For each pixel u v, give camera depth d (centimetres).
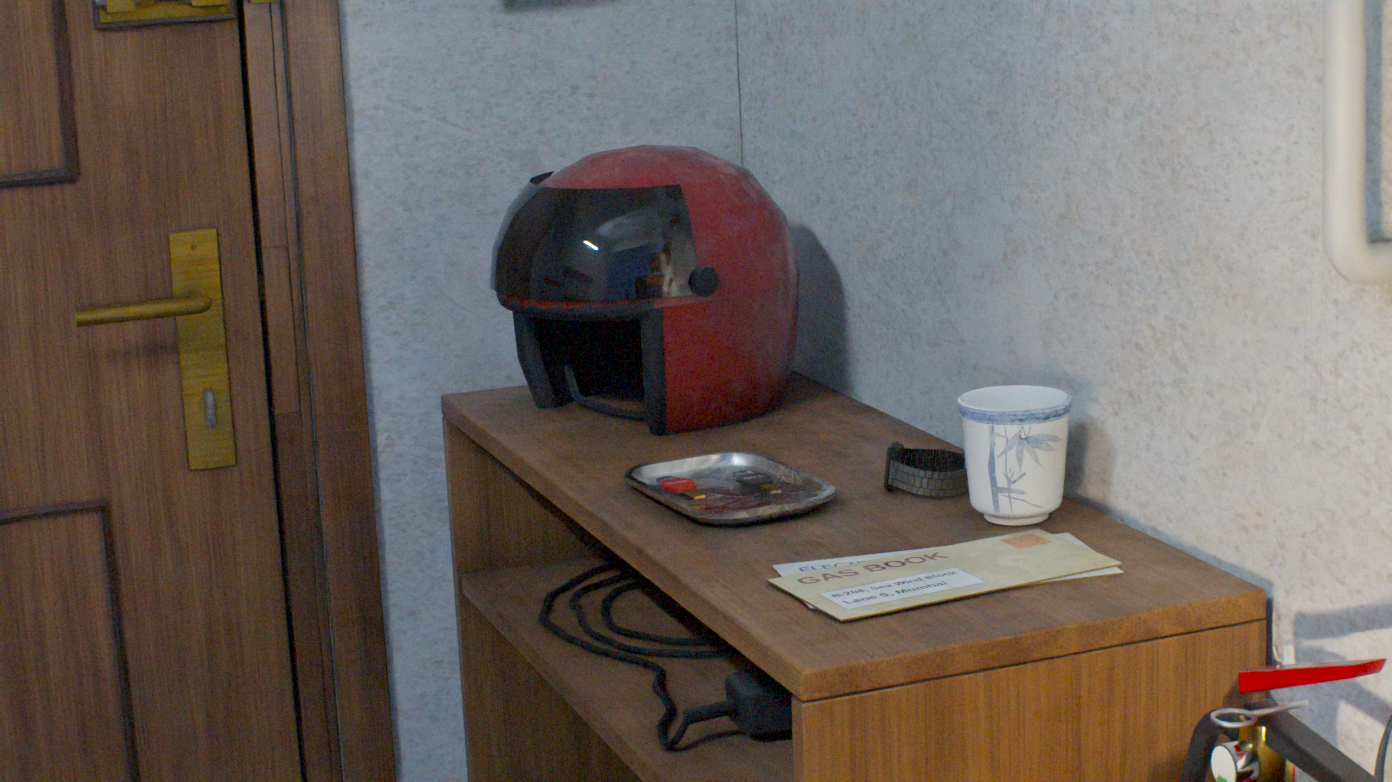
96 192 204.9
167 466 211.7
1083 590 145.6
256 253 213.6
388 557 219.9
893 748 136.5
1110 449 163.9
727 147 224.5
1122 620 140.6
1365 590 136.5
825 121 205.3
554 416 200.6
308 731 220.2
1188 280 151.5
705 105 222.9
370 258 214.1
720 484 174.9
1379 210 131.1
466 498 212.3
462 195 216.1
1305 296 139.1
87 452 208.8
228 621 216.3
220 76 207.0
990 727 138.6
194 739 217.2
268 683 218.8
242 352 212.2
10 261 203.3
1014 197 173.3
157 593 213.5
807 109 208.8
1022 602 143.8
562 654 189.8
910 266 192.0
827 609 143.3
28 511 207.3
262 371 213.2
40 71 201.3
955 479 168.2
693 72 221.9
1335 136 125.9
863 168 198.7
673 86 221.4
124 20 202.1
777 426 193.2
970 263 181.5
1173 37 149.7
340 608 217.9
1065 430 159.6
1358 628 137.6
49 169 203.1
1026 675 138.8
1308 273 138.5
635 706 176.9
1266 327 143.5
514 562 215.1
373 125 211.9
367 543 217.7
